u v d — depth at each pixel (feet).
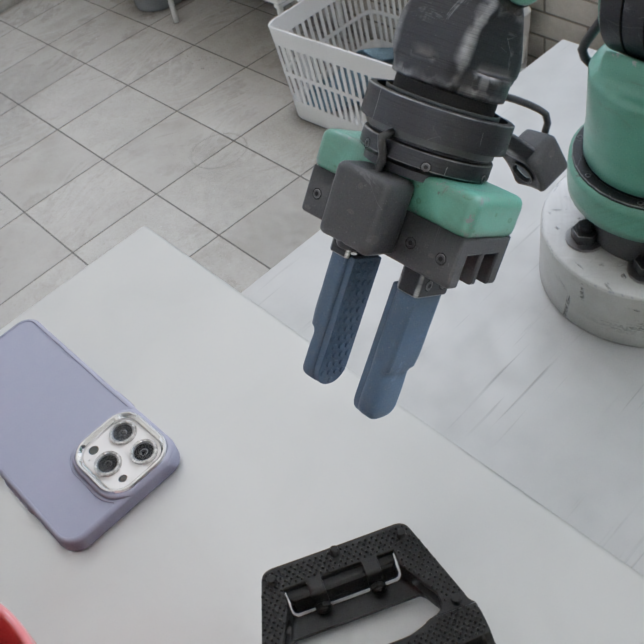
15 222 6.796
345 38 7.128
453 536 1.305
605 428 1.629
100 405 1.560
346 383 1.540
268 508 1.396
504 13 0.947
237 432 1.509
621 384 1.690
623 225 1.590
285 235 6.106
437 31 0.954
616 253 1.713
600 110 1.507
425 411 1.732
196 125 7.252
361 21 7.682
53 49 8.759
